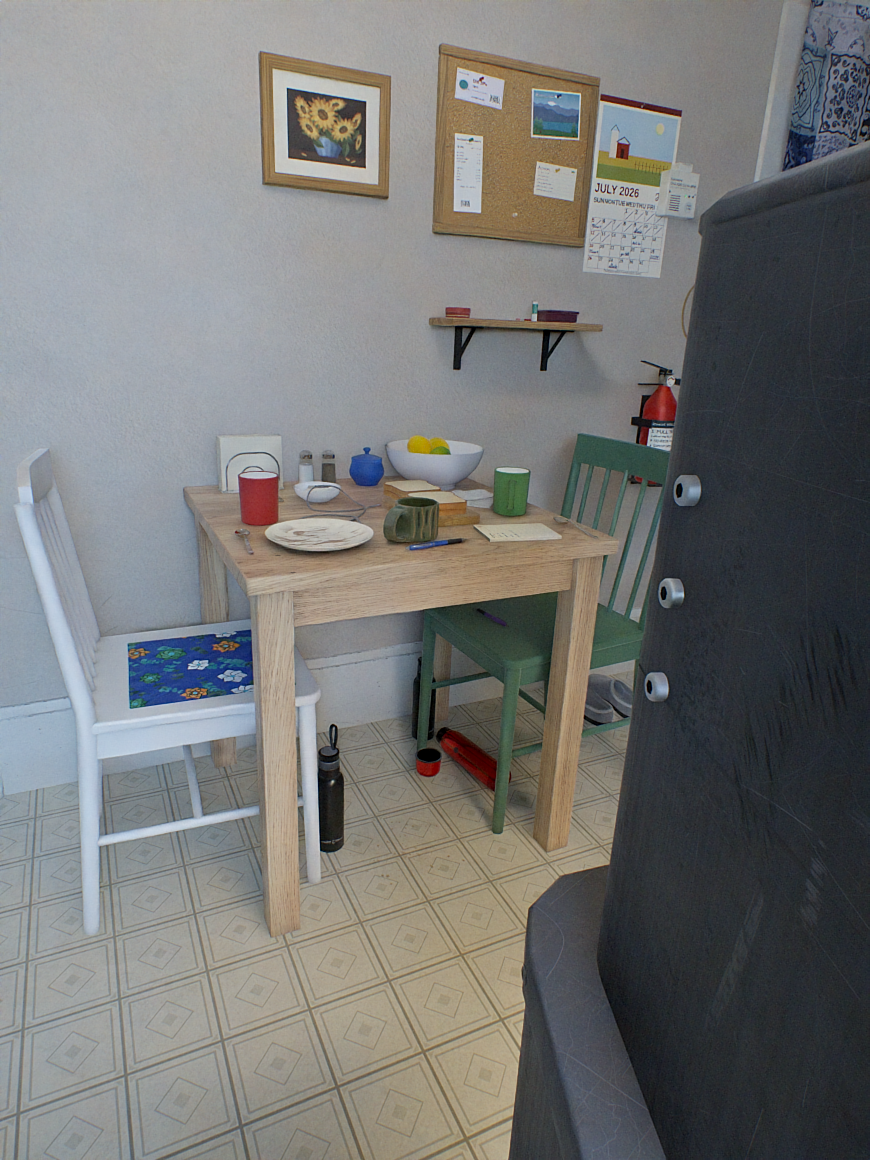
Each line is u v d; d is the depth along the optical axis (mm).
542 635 1722
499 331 1994
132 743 1319
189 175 1572
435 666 2143
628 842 172
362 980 1331
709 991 132
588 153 1922
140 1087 1132
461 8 1697
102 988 1296
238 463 1706
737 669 123
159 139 1528
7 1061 1163
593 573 1469
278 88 1580
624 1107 159
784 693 109
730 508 126
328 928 1443
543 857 1661
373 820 1763
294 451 1858
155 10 1458
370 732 2145
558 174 1911
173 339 1659
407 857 1645
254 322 1721
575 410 2179
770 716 113
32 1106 1099
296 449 1858
